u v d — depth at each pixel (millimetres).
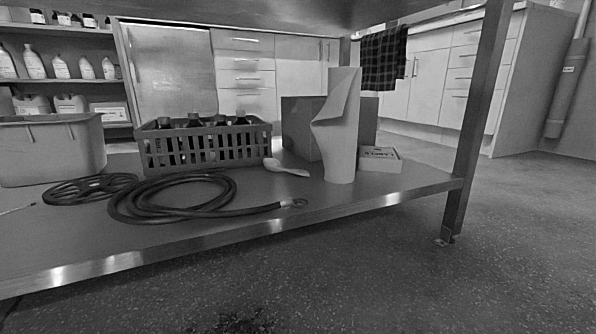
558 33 1527
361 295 561
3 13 1744
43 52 1882
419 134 2198
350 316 510
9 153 567
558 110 1631
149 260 384
